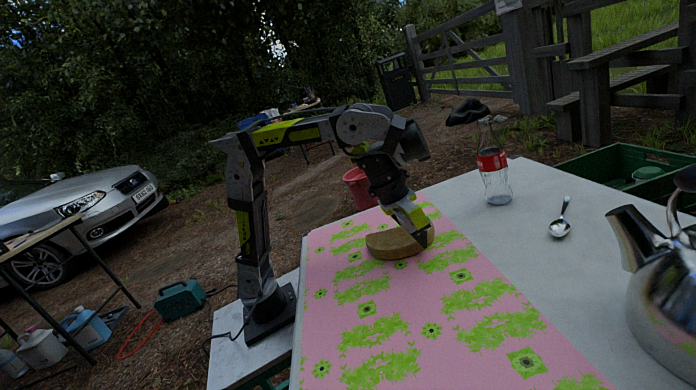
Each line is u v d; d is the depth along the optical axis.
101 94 6.592
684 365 0.256
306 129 0.496
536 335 0.342
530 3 2.597
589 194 0.535
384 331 0.421
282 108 8.023
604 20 6.677
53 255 3.423
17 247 1.643
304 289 0.580
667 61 1.765
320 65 8.009
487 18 10.899
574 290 0.378
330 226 0.783
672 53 1.727
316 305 0.522
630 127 2.152
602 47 4.529
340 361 0.403
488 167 0.573
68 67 5.922
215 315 0.855
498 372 0.321
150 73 8.106
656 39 1.808
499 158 0.562
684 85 1.727
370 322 0.445
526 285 0.409
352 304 0.493
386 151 0.472
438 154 3.039
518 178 0.671
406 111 5.718
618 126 2.160
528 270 0.431
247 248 0.646
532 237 0.488
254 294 0.705
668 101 1.836
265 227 0.672
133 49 6.663
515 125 2.959
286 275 0.913
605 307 0.345
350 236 0.698
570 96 2.251
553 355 0.317
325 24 7.596
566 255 0.431
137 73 7.524
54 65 5.868
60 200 3.413
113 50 6.473
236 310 0.841
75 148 6.877
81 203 3.433
